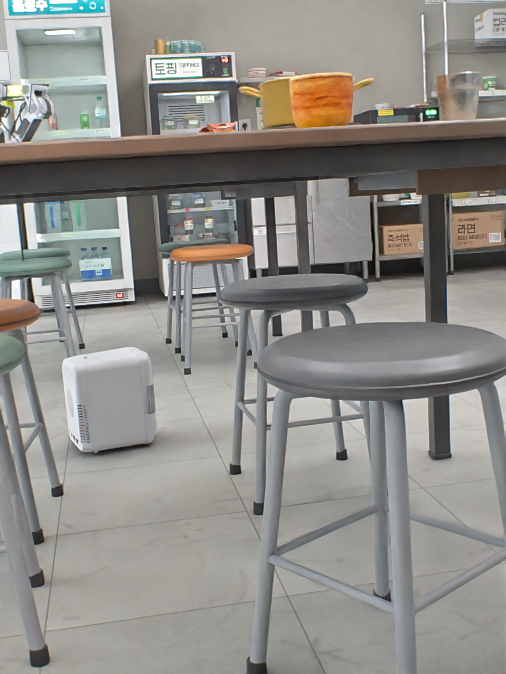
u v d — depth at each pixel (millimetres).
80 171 1202
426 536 1600
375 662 1186
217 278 3903
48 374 3378
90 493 1957
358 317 4340
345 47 6106
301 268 3272
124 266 5356
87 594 1450
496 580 1405
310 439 2272
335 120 1273
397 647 962
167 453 2228
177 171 1228
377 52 6155
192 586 1456
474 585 1393
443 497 1792
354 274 6375
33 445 2382
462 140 1301
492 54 6319
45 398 2958
